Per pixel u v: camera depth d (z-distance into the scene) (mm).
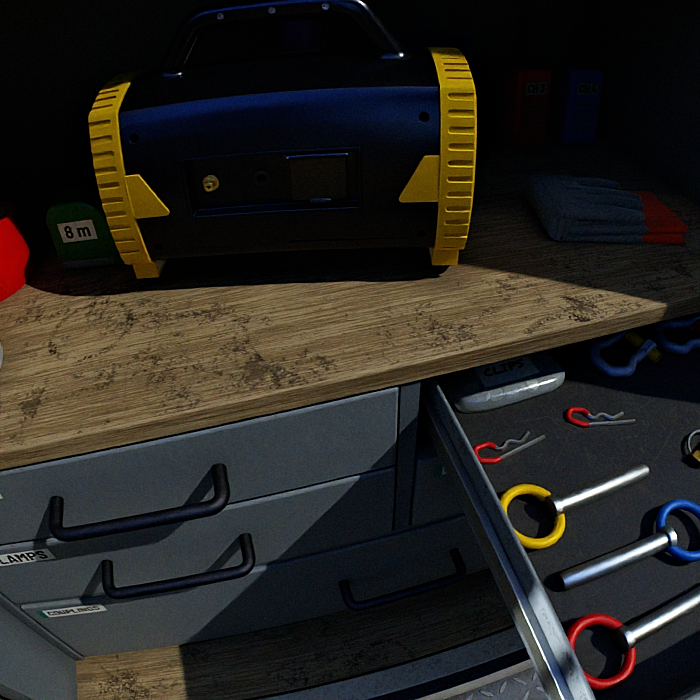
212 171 404
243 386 392
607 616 340
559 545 401
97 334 445
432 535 600
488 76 714
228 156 387
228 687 626
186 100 367
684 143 572
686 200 591
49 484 390
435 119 370
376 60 377
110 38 554
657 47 558
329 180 402
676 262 489
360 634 678
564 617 357
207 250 446
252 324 443
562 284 465
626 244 513
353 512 521
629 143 676
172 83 378
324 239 438
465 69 365
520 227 538
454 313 441
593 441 473
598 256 497
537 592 314
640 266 484
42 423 373
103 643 610
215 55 609
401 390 426
